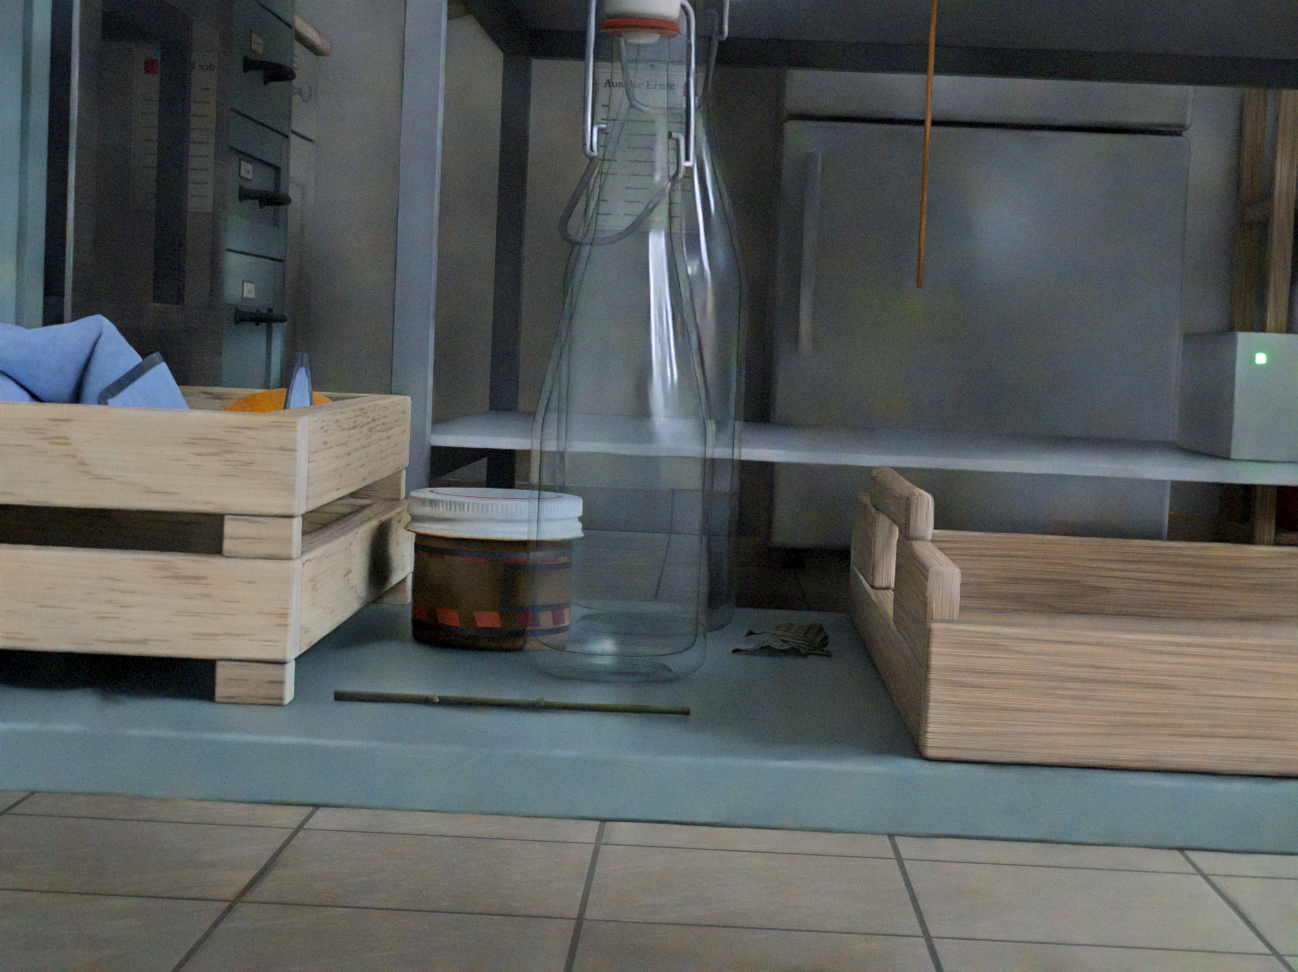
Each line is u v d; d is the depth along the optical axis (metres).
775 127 3.932
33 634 0.624
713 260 4.022
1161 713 0.581
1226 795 0.572
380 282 4.042
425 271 2.295
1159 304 3.356
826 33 3.108
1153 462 2.446
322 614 0.671
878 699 0.686
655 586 3.146
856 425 3.380
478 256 4.034
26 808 1.539
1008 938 1.310
